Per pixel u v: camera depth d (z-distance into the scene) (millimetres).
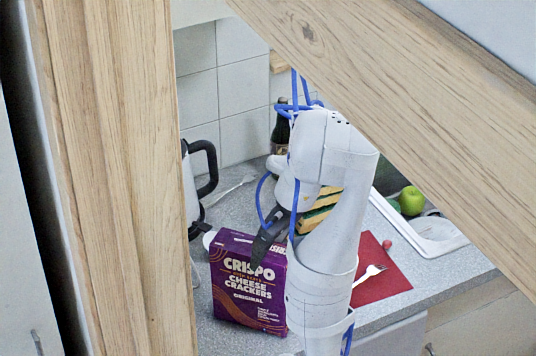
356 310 1776
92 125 1084
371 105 317
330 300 1105
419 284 1836
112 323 1311
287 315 1155
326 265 1078
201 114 2030
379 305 1787
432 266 1880
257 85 2062
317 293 1098
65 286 1622
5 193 1255
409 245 1934
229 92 2033
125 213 1180
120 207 1169
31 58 1160
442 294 1828
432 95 278
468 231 282
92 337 1363
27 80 1262
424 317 1847
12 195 1263
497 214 264
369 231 1970
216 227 1981
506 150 250
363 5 300
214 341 1707
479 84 253
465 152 270
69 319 1756
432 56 271
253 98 2080
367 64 310
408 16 279
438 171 288
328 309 1113
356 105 327
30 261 1353
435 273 1862
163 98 1114
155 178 1186
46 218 1570
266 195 2074
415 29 276
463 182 276
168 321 1372
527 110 237
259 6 382
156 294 1322
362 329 1752
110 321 1306
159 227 1243
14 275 1353
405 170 308
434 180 292
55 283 1797
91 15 980
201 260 1894
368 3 297
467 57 257
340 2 315
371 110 318
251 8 391
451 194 285
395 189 2335
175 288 1335
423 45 274
